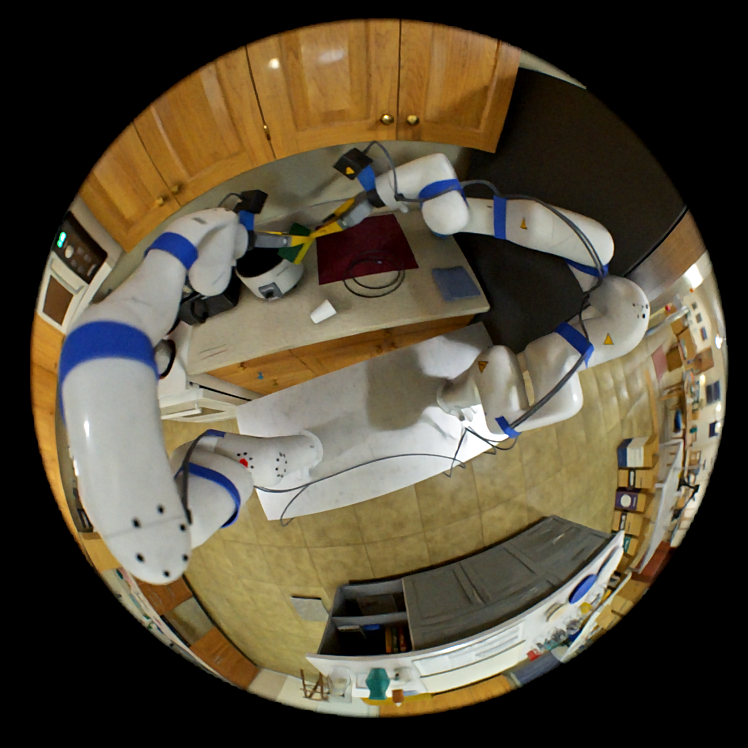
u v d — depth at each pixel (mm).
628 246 160
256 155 280
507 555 924
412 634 462
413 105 225
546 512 1219
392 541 1236
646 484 687
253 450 312
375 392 647
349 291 721
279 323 691
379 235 802
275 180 569
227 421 1477
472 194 619
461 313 717
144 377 78
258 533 1219
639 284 167
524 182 360
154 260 119
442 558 1175
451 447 599
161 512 62
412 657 282
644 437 972
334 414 630
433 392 646
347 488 568
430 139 328
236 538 1183
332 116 240
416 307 701
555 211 176
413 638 429
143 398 75
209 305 617
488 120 237
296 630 851
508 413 324
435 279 723
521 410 317
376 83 158
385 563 1176
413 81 150
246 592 982
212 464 215
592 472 1272
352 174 262
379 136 316
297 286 732
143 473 61
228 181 478
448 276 725
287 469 375
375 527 1271
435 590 822
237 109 128
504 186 443
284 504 548
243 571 1073
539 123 160
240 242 304
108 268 214
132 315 70
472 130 284
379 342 921
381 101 212
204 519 141
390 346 996
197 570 974
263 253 687
